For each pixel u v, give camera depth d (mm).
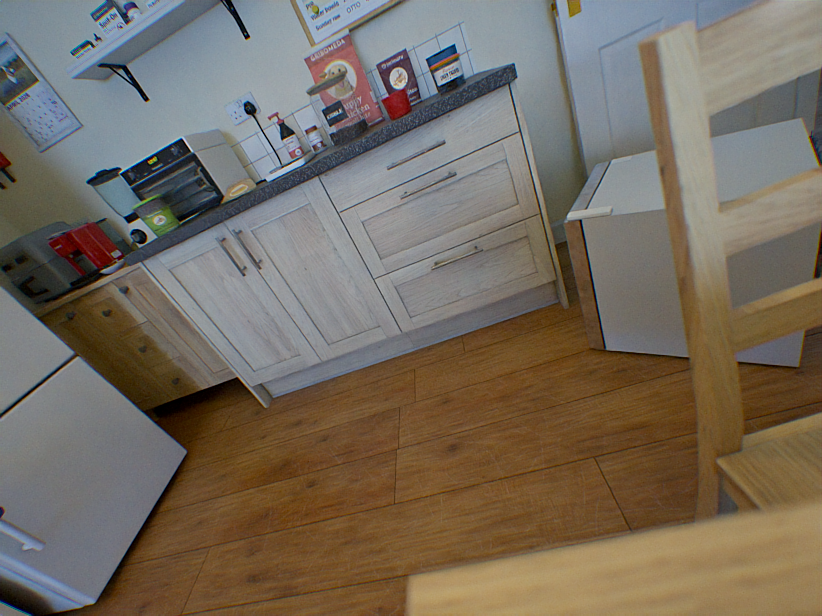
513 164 1178
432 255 1358
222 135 1582
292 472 1357
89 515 1250
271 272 1399
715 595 146
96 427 1366
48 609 1209
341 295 1456
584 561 173
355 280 1410
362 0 1409
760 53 287
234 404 1951
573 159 1705
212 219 1252
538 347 1352
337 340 1573
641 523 788
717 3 1300
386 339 1636
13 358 1204
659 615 148
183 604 1093
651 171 1027
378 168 1193
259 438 1613
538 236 1303
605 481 886
